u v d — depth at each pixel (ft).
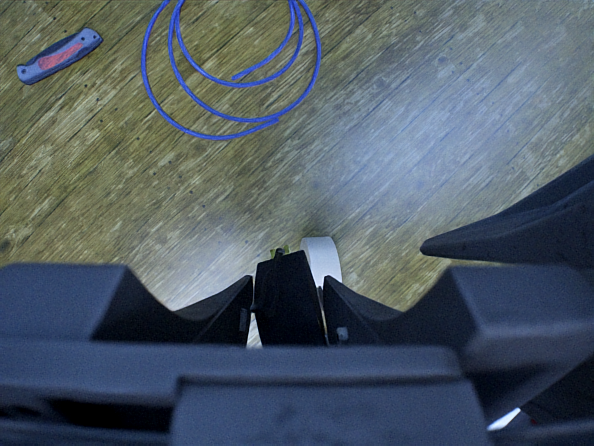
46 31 1.224
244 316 0.421
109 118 1.291
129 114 1.299
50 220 1.299
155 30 1.278
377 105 1.414
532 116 1.505
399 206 1.467
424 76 1.426
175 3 1.277
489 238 0.285
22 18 1.205
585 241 0.201
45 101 1.252
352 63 1.384
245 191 1.383
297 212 1.417
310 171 1.407
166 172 1.338
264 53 1.339
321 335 0.445
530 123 1.507
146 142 1.317
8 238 1.283
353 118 1.407
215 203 1.373
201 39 1.304
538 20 1.465
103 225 1.327
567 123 1.532
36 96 1.245
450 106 1.453
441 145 1.464
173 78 1.306
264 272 0.546
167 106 1.314
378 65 1.398
